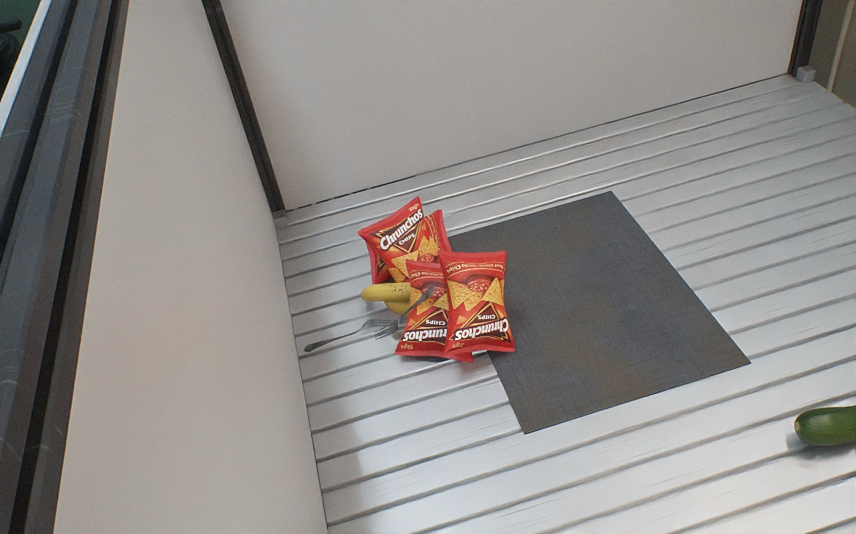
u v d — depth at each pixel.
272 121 1.484
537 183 1.560
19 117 0.296
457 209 1.535
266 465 0.684
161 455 0.381
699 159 1.540
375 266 1.395
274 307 1.124
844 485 0.969
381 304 1.357
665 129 1.637
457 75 1.523
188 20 1.011
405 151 1.605
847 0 1.869
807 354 1.132
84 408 0.298
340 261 1.469
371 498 1.061
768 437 1.038
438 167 1.653
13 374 0.186
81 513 0.270
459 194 1.580
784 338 1.161
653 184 1.498
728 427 1.059
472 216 1.510
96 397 0.314
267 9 1.345
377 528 1.024
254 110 1.449
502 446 1.092
